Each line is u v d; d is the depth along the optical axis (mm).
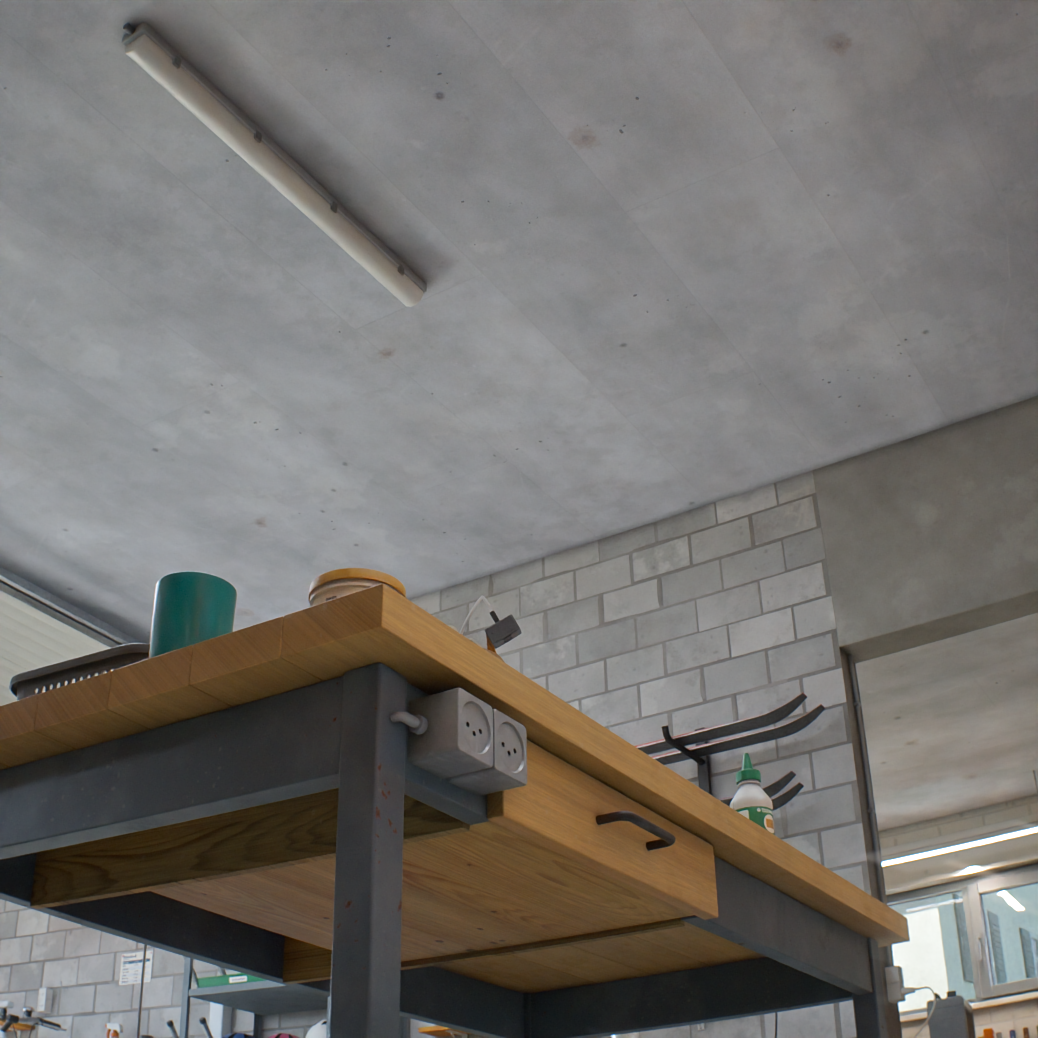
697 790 1508
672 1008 2147
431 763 1128
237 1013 5438
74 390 4666
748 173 3812
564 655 5385
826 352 4515
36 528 5467
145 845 1425
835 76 3498
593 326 4401
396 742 1110
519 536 5534
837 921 1922
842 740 4549
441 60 3464
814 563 4940
